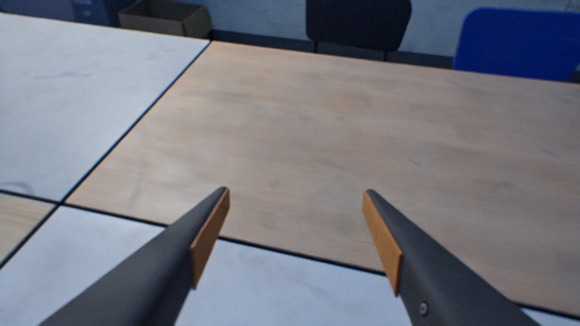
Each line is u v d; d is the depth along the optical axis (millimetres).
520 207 543
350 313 418
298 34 2403
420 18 2158
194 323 406
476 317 78
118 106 726
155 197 546
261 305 423
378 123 697
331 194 556
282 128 681
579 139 669
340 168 600
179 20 2500
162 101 742
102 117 697
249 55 905
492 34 1068
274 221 515
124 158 610
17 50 899
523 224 519
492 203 548
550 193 566
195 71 839
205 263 125
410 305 99
